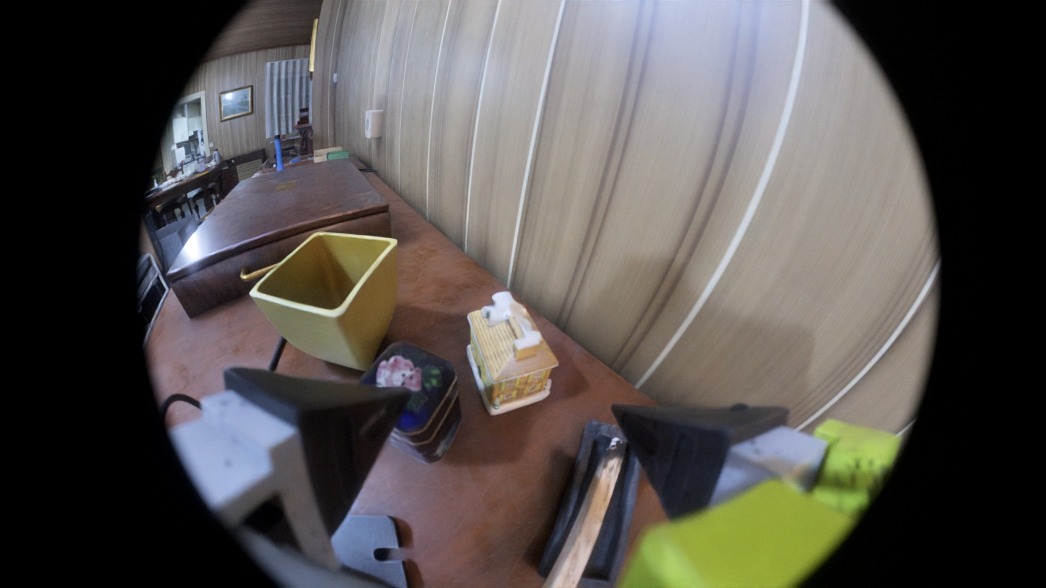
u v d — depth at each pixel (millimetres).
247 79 1423
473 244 351
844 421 78
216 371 92
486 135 263
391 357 109
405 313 227
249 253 160
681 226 157
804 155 82
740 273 135
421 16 278
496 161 266
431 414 99
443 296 261
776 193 104
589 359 229
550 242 249
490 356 150
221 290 138
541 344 163
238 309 150
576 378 208
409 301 242
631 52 130
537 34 170
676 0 88
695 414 53
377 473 107
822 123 65
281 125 2401
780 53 64
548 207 236
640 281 194
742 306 139
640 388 223
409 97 377
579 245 226
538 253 266
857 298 74
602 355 246
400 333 206
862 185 58
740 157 113
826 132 66
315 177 350
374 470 107
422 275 283
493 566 78
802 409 109
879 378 58
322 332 111
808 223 93
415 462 122
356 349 126
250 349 128
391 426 60
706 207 140
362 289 126
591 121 175
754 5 56
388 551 69
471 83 251
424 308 240
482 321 170
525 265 286
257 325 150
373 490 97
